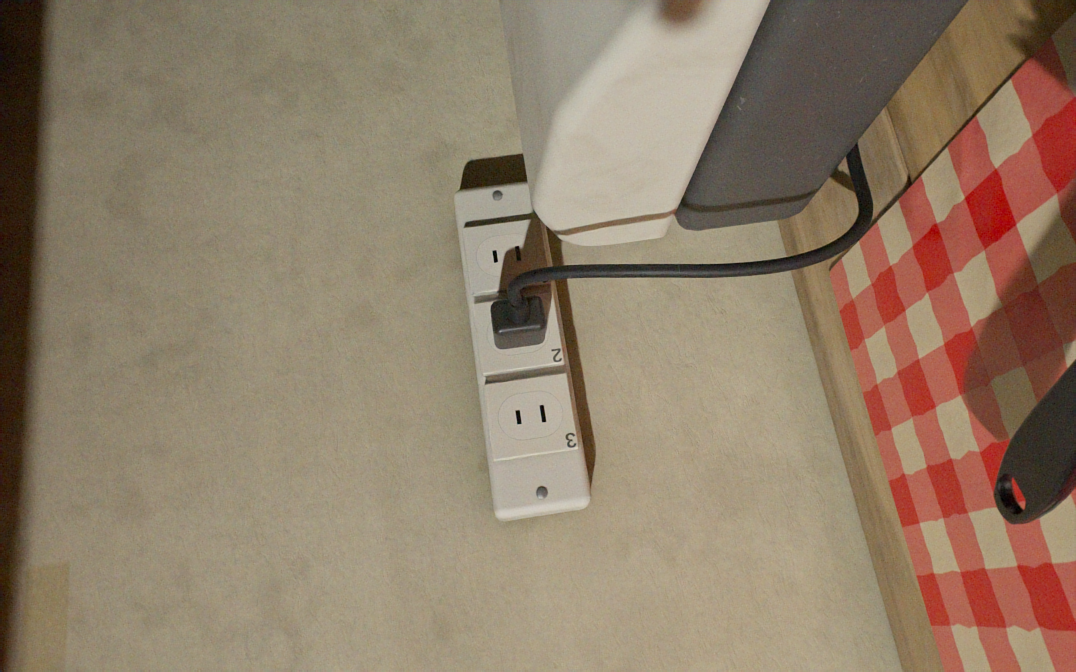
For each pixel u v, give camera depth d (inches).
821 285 17.21
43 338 18.06
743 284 18.82
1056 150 9.98
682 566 16.78
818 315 17.57
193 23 20.80
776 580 16.74
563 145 12.41
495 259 17.73
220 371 17.90
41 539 16.70
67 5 20.88
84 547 16.67
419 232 19.08
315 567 16.63
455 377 17.96
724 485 17.33
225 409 17.63
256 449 17.37
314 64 20.49
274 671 16.00
